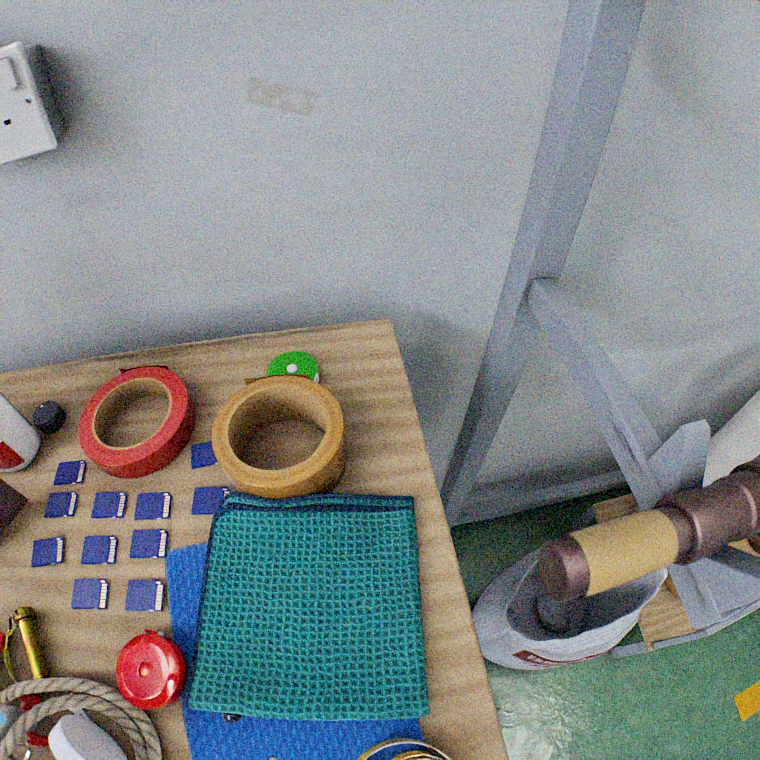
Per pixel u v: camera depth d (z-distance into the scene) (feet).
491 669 3.047
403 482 1.085
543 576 0.650
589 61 0.744
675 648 3.023
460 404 2.258
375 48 0.907
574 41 0.755
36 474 1.040
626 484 4.135
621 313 1.898
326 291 1.520
